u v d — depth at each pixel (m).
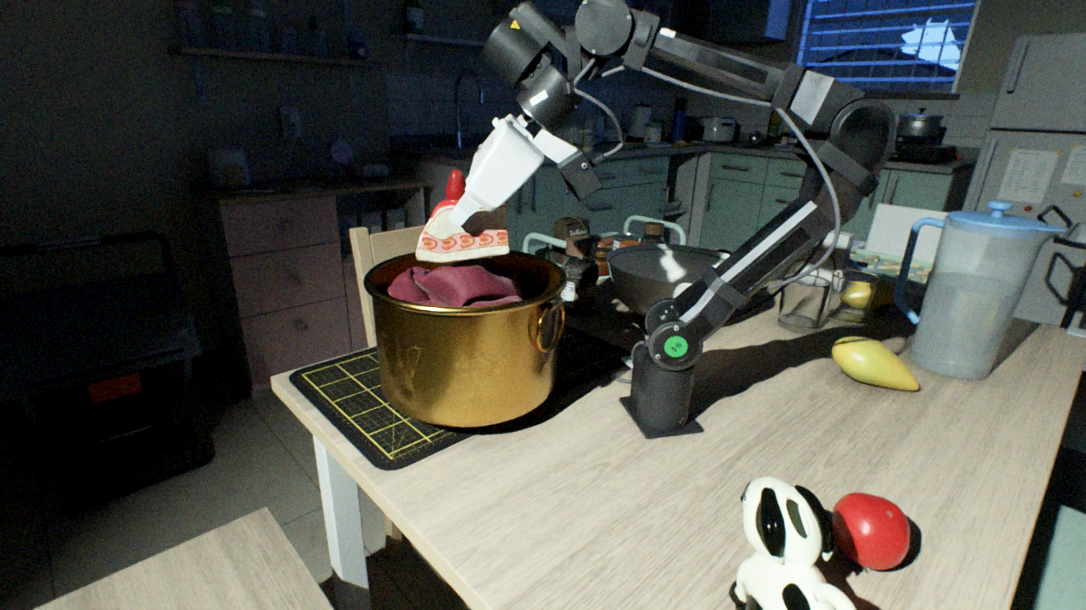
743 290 0.613
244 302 1.933
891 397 0.783
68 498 1.512
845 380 0.827
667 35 0.536
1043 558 0.880
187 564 0.828
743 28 3.310
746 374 0.835
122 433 1.683
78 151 1.817
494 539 0.510
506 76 0.570
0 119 1.677
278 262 1.975
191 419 1.973
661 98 3.837
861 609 0.452
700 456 0.639
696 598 0.457
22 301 1.392
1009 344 0.974
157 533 1.470
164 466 1.652
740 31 3.327
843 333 0.997
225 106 2.063
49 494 1.598
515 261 0.776
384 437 0.651
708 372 0.837
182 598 0.774
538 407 0.728
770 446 0.662
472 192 0.528
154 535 1.463
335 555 0.876
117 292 1.506
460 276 0.630
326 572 1.366
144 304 1.524
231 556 0.844
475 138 2.848
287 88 2.190
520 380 0.628
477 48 2.677
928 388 0.812
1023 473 0.629
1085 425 2.121
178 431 1.780
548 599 0.451
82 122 1.804
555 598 0.452
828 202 0.566
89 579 1.330
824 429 0.700
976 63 2.805
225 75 2.036
